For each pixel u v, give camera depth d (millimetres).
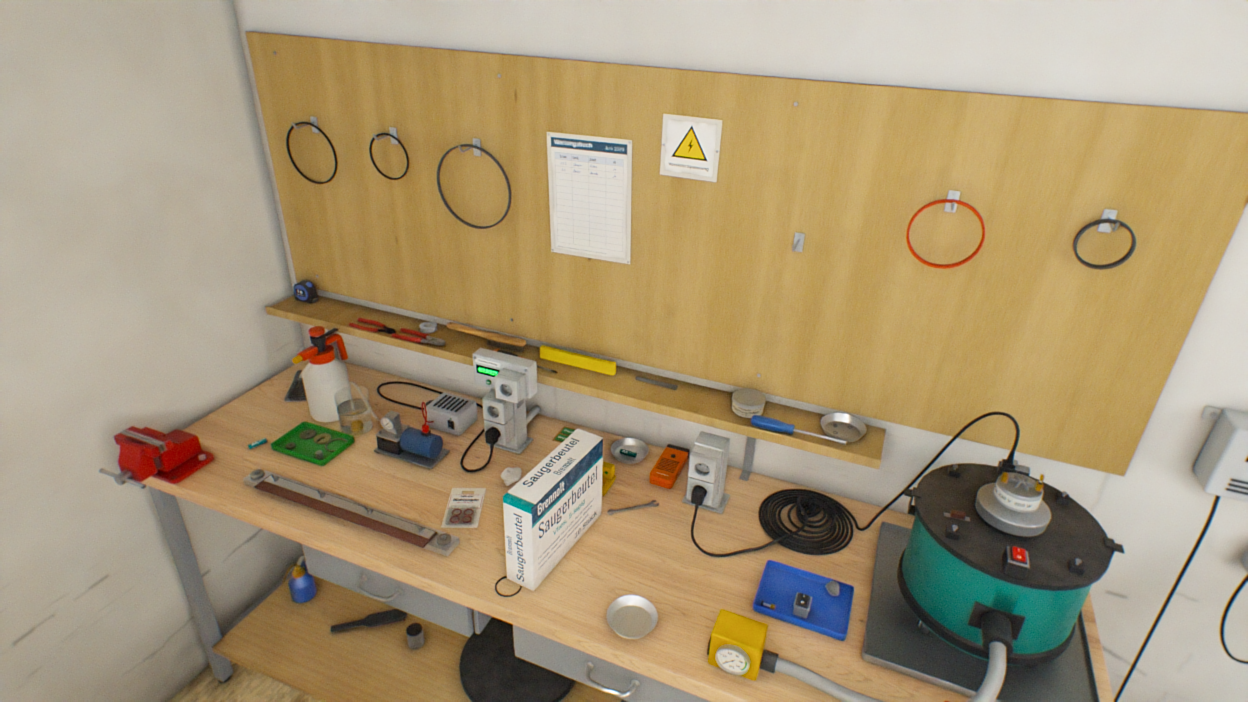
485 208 1974
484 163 1915
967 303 1580
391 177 2023
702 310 1844
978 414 1676
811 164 1585
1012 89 1397
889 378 1724
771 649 1494
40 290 1731
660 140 1697
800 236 1657
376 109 1977
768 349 1817
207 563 2353
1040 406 1613
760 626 1435
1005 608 1352
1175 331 1448
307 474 1951
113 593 2069
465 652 2265
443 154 1954
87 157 1767
